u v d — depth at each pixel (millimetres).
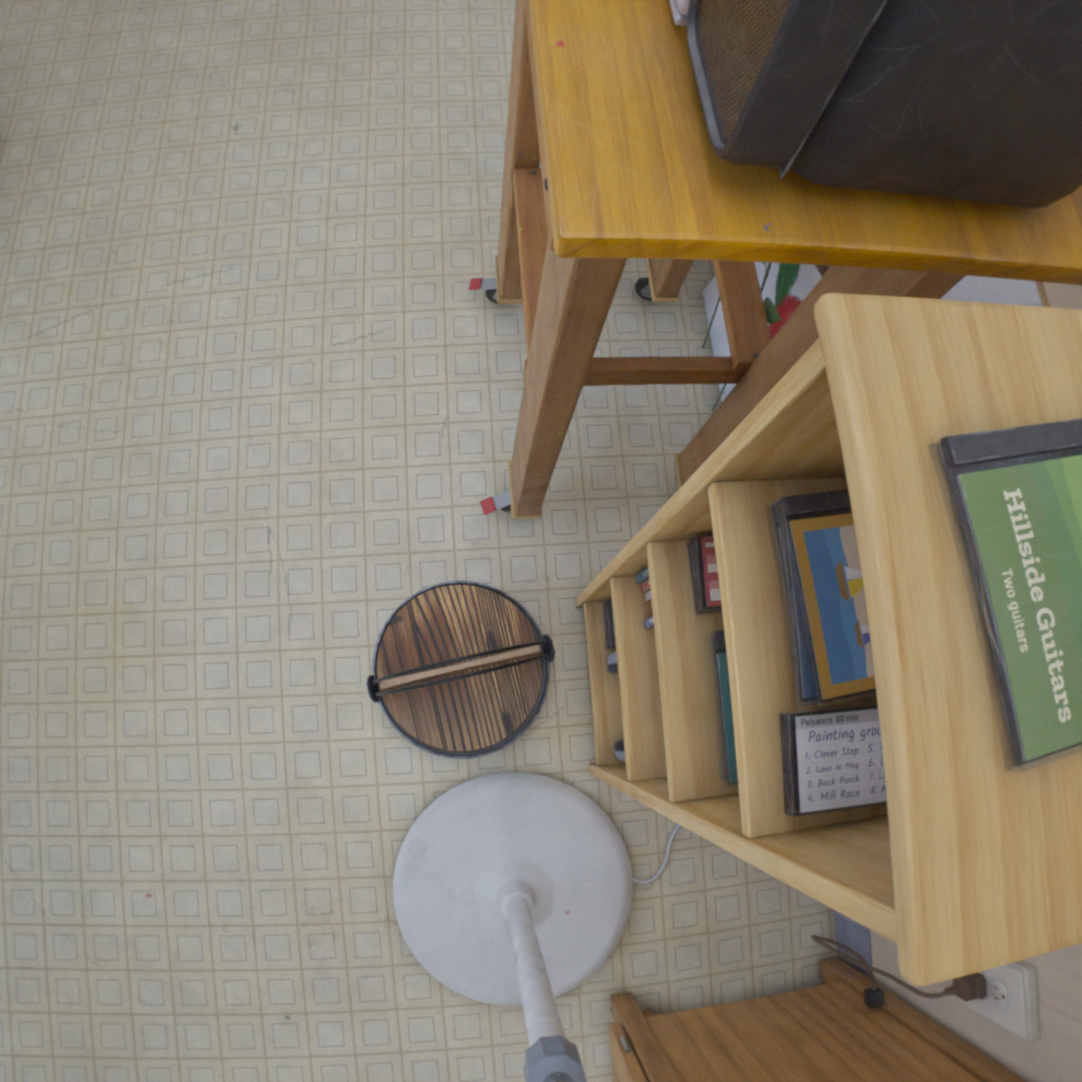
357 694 1143
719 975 1097
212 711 1115
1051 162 301
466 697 1056
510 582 1200
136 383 1212
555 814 1098
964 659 278
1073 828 268
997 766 270
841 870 360
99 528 1155
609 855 1094
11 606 1114
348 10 1428
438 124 1376
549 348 616
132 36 1373
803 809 460
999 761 271
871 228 342
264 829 1085
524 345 1287
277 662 1141
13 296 1226
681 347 1314
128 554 1152
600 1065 1052
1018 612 274
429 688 1054
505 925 1039
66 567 1137
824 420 407
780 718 487
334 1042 1025
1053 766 273
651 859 1129
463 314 1290
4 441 1169
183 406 1211
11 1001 983
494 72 1418
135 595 1139
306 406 1230
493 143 1376
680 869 1129
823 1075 760
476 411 1254
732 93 328
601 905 1073
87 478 1170
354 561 1185
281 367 1241
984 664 279
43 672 1098
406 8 1441
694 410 1291
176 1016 1008
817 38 237
